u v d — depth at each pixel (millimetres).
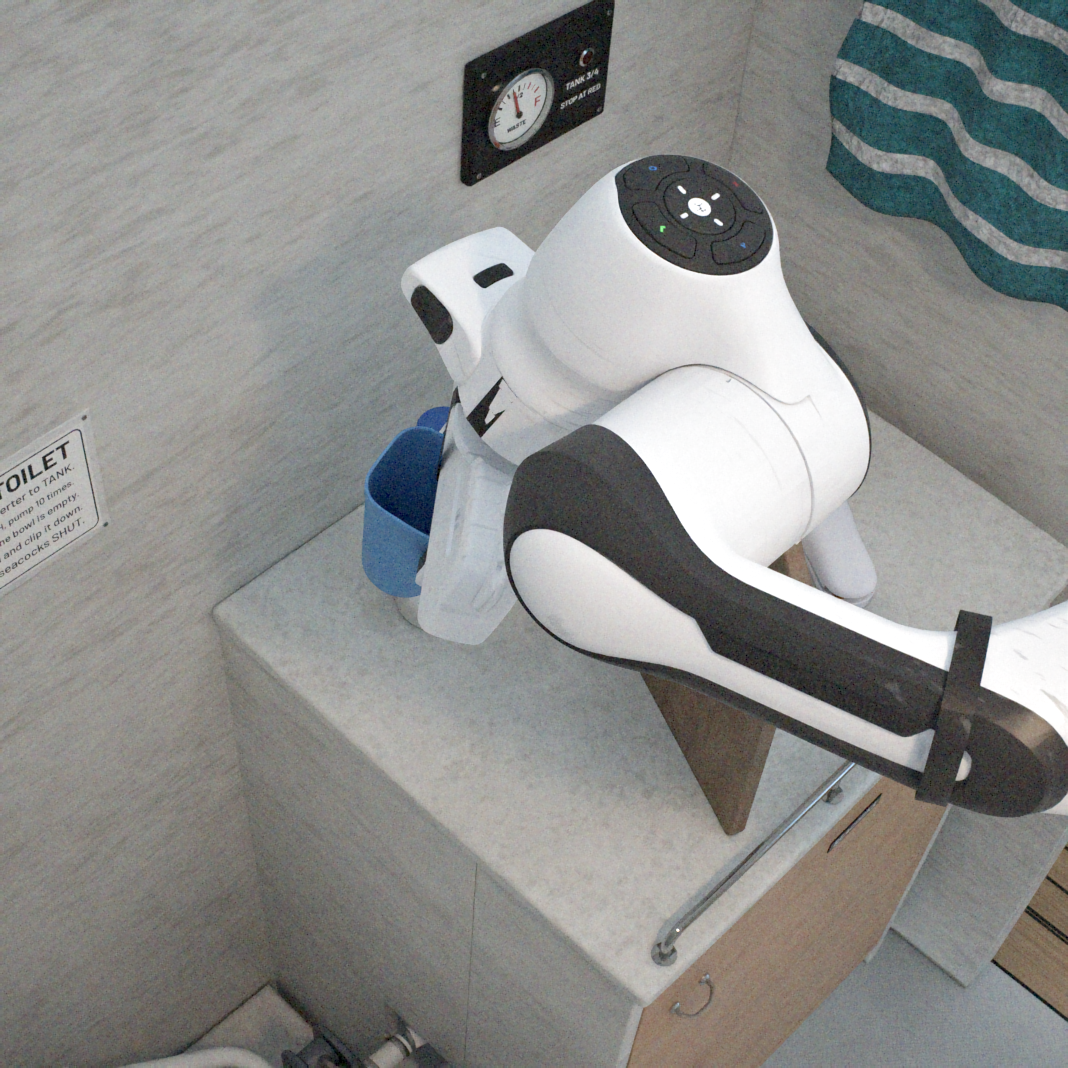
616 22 1270
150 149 986
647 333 709
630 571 656
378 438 1373
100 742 1324
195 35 956
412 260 1261
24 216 940
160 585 1262
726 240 687
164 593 1272
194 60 968
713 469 681
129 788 1398
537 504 676
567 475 670
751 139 1504
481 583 828
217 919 1672
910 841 1669
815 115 1430
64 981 1507
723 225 692
